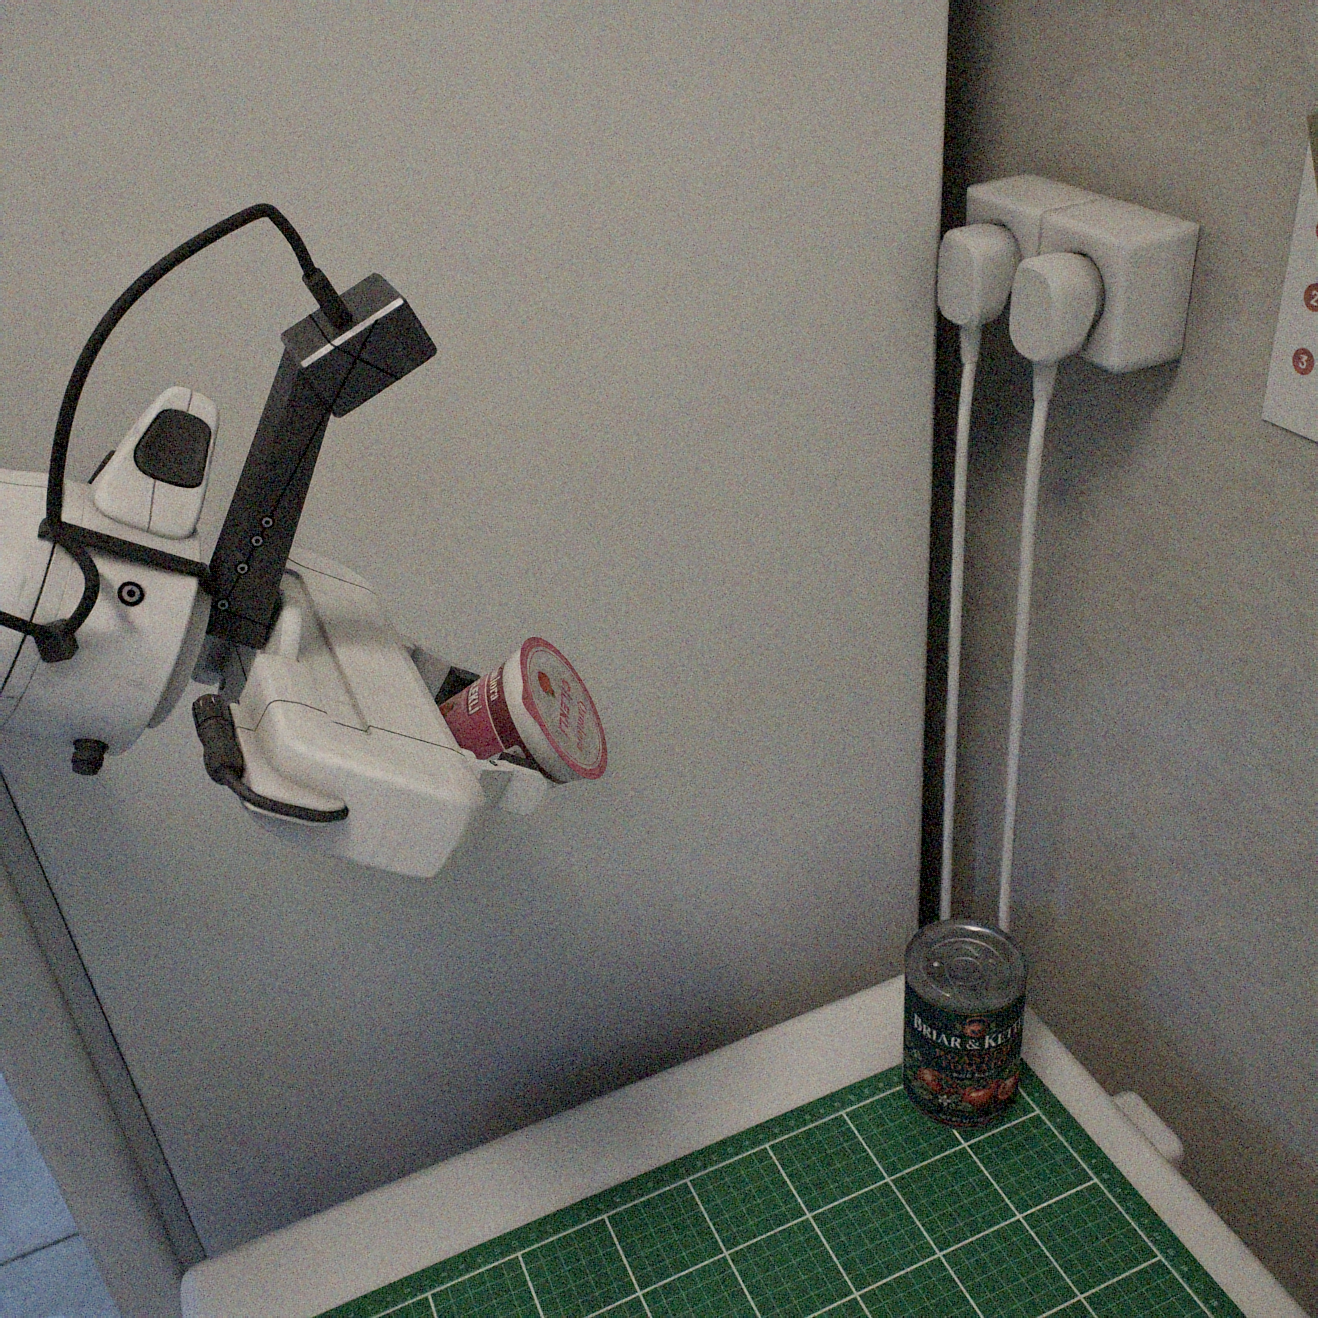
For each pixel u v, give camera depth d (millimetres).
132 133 553
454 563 703
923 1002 737
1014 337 690
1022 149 752
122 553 442
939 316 873
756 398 730
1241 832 743
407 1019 840
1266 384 638
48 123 540
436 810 448
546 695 547
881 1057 828
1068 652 844
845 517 792
